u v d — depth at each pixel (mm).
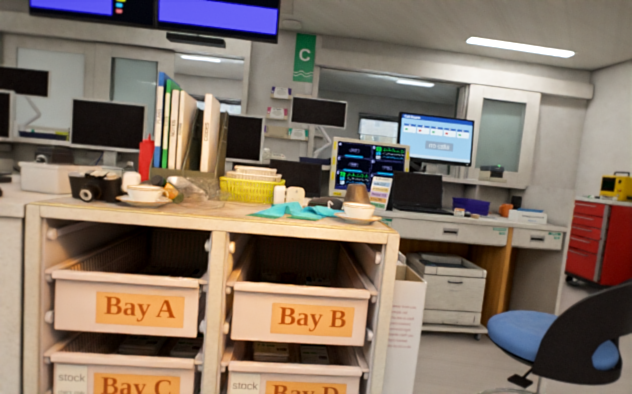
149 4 3164
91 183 984
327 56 4936
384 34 4829
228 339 1128
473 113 5192
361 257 1279
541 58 5114
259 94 5053
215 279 968
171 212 964
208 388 994
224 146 1516
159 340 1338
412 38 4872
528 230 2751
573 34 4209
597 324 1142
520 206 3165
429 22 4308
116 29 4682
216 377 997
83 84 4809
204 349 995
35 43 4714
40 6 3102
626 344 2979
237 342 1185
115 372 990
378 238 995
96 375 986
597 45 4445
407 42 5039
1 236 922
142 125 2832
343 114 3661
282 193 1344
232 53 4830
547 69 5363
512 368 2425
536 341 1253
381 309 1014
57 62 4772
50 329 986
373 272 1091
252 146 2914
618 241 4145
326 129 8783
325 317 1025
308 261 1727
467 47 4995
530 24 4073
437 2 3790
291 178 2993
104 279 949
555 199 2915
